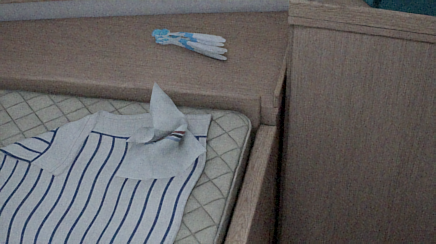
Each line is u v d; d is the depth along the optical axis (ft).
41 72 5.857
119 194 4.821
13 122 5.388
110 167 5.003
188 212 4.734
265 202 5.681
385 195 6.089
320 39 5.262
